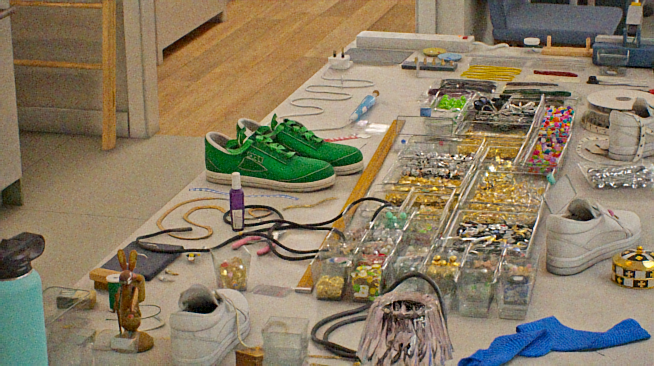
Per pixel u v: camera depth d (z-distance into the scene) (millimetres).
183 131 6292
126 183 5711
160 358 2491
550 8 6075
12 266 2209
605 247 2833
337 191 3215
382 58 4191
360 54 4234
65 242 5167
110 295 2658
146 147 6105
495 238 2902
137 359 2488
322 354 2495
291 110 3761
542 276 2776
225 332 2482
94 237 5206
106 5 5942
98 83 6206
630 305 2649
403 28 7840
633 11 4094
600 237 2810
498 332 2560
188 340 2400
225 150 3245
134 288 2507
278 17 8111
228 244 2949
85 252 5081
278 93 6779
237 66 7214
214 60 7323
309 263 2854
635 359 2453
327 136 3564
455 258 2689
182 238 2975
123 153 6040
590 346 2480
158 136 6235
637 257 2719
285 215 3090
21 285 2215
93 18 6128
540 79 3979
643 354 2469
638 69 4059
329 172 3217
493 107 3618
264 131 3377
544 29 5765
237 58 7348
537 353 2472
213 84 6934
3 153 5313
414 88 3921
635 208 3090
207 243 2956
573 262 2772
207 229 3021
